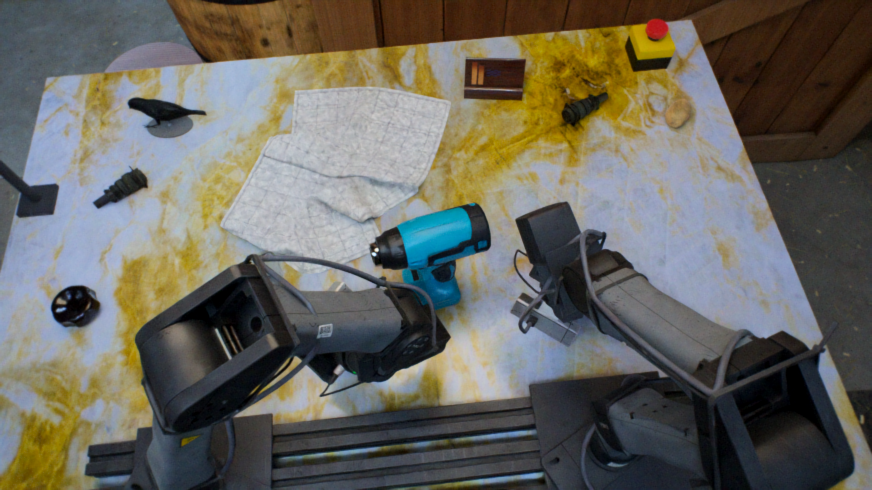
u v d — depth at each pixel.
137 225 1.042
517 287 0.979
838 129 1.888
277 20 1.686
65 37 2.363
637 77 1.174
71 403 0.906
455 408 0.854
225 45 1.771
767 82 1.702
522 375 0.914
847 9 1.481
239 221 1.025
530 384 0.908
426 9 1.396
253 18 1.668
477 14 1.419
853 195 1.987
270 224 1.028
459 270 0.995
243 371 0.475
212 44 1.791
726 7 1.424
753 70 1.654
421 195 1.061
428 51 1.213
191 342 0.498
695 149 1.096
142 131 1.134
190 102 1.163
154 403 0.526
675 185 1.062
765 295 0.967
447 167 1.087
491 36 1.483
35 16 2.418
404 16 1.410
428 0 1.374
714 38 1.510
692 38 1.218
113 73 1.200
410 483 0.810
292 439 0.845
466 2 1.386
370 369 0.720
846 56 1.629
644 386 0.704
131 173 1.052
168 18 2.402
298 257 0.568
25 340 0.952
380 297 0.650
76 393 0.913
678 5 1.435
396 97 1.156
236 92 1.173
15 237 1.035
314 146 1.071
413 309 0.683
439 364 0.924
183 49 1.870
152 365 0.493
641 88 1.162
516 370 0.918
